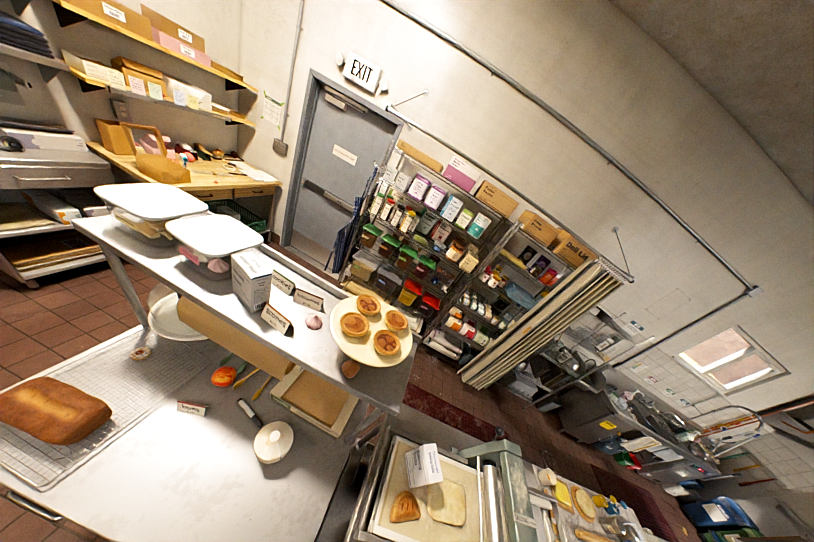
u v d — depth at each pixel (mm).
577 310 1597
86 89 1056
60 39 917
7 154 834
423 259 1996
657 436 2269
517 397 2871
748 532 2173
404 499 615
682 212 1584
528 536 544
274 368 542
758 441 2630
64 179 990
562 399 2917
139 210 419
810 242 1440
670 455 2519
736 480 2629
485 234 2111
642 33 1144
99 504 390
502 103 1521
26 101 924
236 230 538
